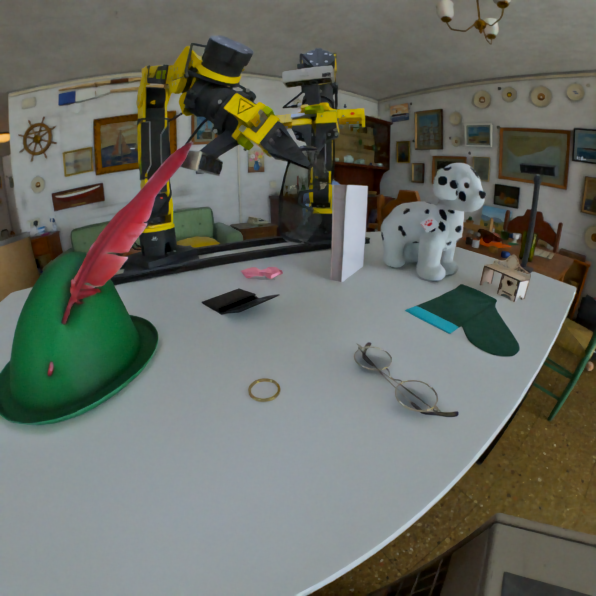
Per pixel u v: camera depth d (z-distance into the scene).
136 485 0.143
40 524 0.090
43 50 0.999
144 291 0.488
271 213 3.245
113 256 0.254
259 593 0.086
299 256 0.702
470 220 2.559
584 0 0.482
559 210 1.712
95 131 1.945
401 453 0.177
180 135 2.449
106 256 0.249
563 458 0.695
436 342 0.320
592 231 1.448
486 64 1.592
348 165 3.224
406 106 2.966
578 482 0.566
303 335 0.347
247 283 0.522
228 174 2.876
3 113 1.572
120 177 2.306
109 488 0.134
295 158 0.312
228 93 0.282
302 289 0.492
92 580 0.072
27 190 1.793
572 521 0.446
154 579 0.084
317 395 0.245
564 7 0.590
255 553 0.110
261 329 0.361
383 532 0.120
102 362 0.232
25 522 0.086
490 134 2.113
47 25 0.787
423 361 0.286
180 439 0.190
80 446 0.161
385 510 0.134
